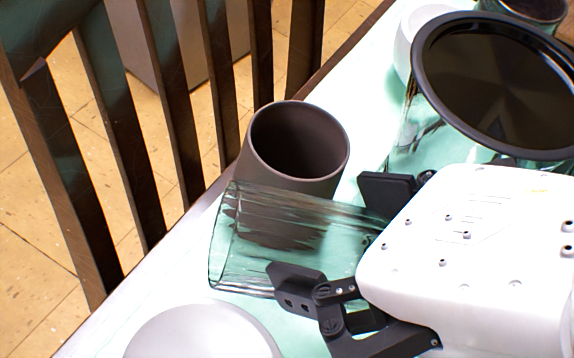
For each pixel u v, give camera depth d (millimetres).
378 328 328
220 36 669
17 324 1251
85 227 537
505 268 272
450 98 442
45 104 454
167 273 525
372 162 635
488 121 437
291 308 355
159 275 523
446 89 447
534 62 483
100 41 519
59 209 535
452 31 484
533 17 779
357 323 332
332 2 2005
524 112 449
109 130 570
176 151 676
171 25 596
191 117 671
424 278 287
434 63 460
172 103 635
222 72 694
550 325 250
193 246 544
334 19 1960
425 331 291
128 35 1575
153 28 576
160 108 1629
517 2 781
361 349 295
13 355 1216
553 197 298
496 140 417
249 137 480
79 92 1608
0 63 423
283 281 358
